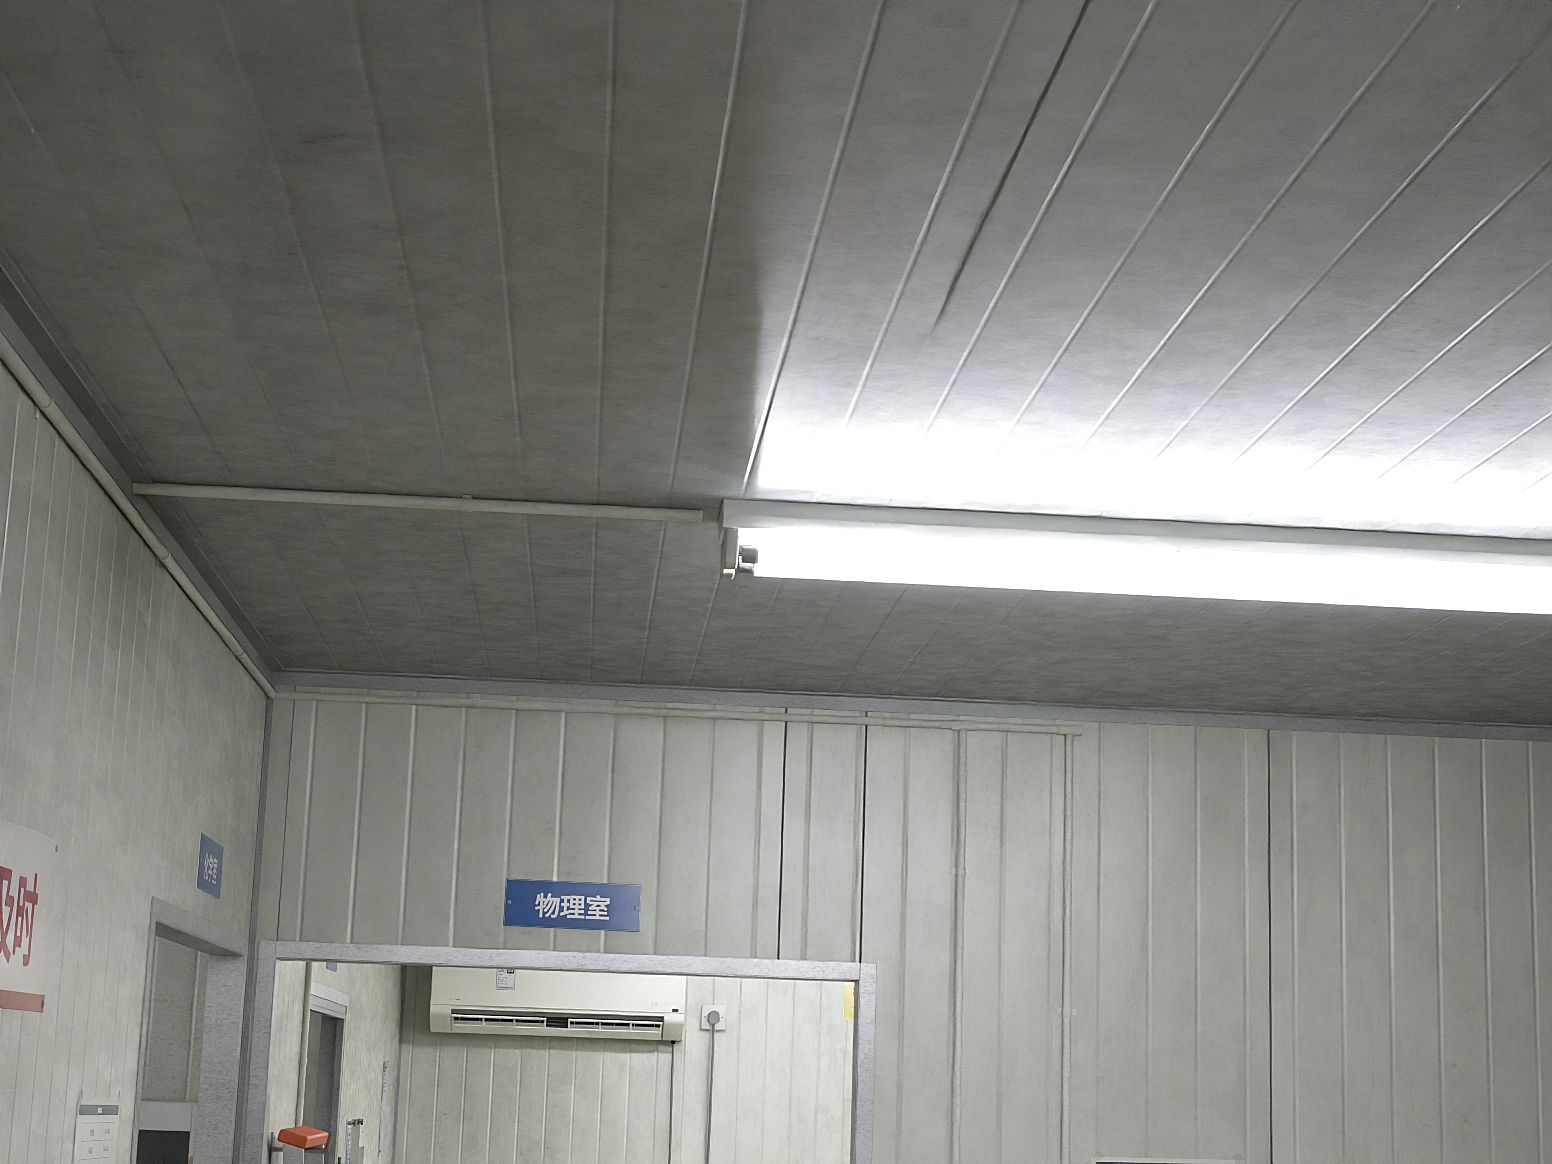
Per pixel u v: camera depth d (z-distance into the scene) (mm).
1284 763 4877
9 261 2406
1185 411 2781
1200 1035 4760
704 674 4654
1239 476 3059
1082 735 4859
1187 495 3163
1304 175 2067
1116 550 3334
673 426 2919
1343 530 3322
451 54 1883
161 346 2670
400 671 4740
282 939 4671
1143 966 4778
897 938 4755
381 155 2096
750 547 3282
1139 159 2044
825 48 1849
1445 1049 4789
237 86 1958
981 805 4817
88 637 3055
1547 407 2716
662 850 4755
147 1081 5540
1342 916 4826
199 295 2488
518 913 4710
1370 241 2218
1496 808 4890
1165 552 3336
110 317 2572
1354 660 4277
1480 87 1878
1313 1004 4788
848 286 2391
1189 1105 4732
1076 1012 4752
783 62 1876
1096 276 2337
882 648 4319
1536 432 2816
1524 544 3337
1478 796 4892
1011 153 2041
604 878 4737
